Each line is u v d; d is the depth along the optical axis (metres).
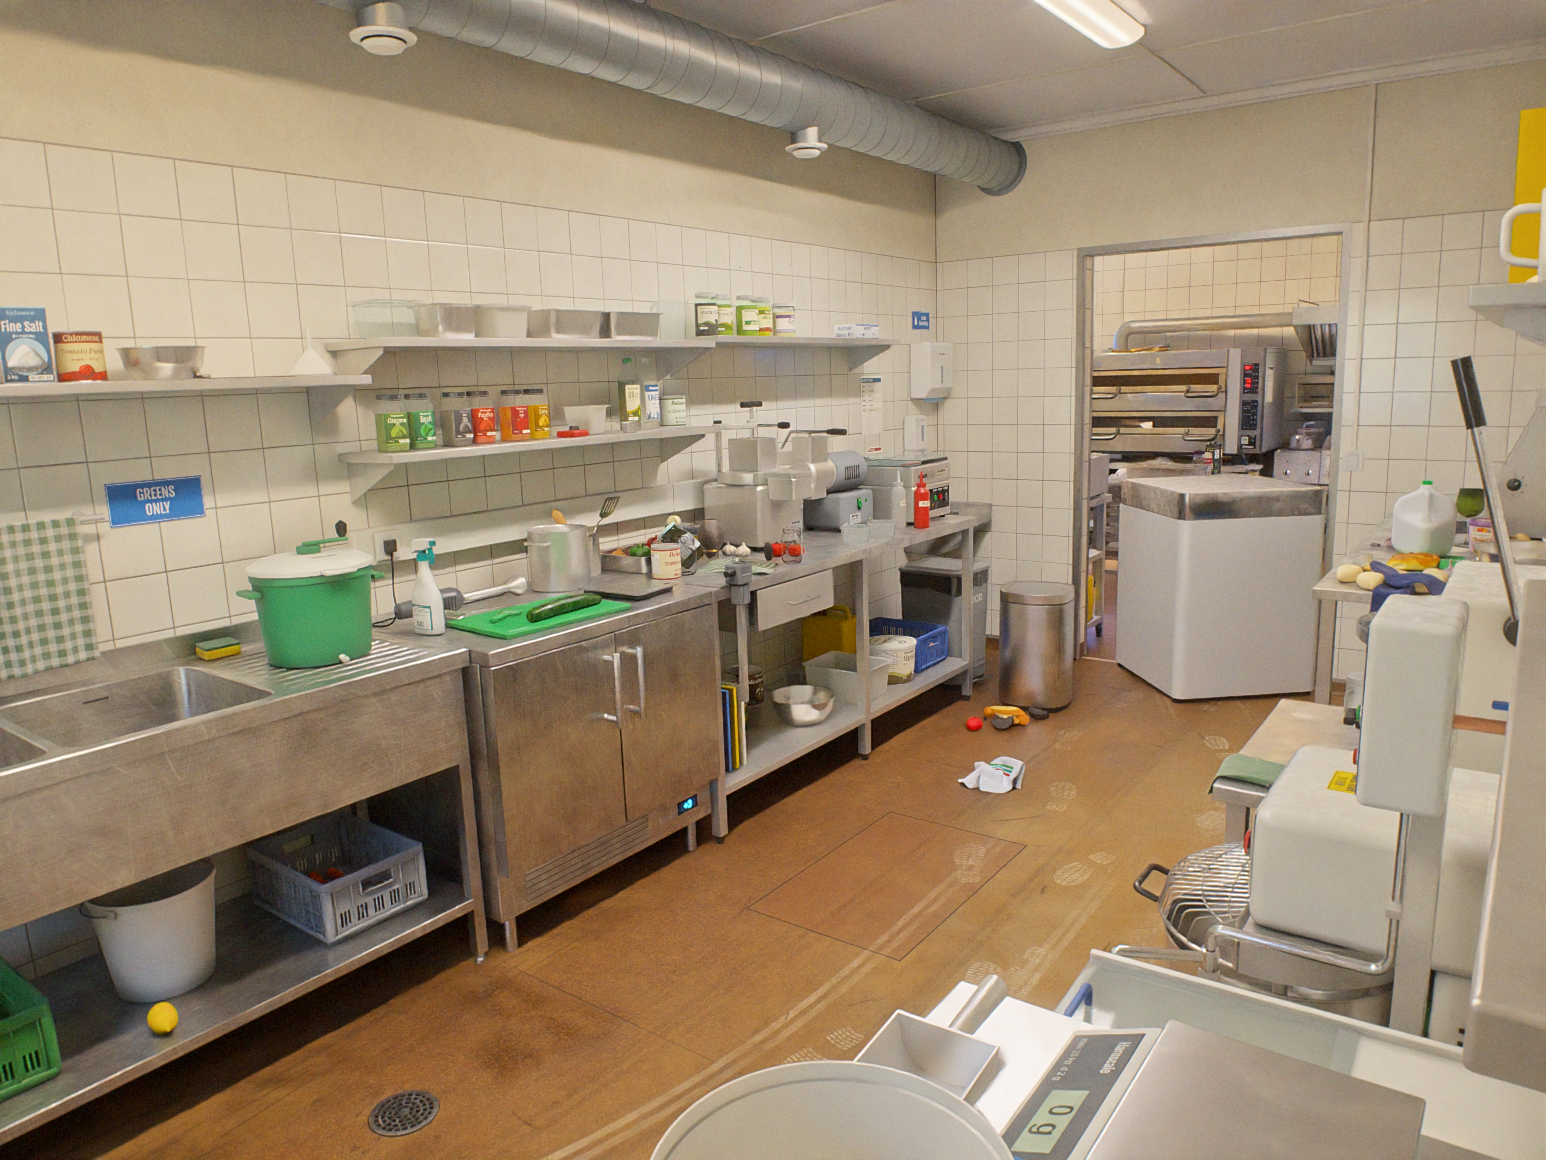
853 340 4.696
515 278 3.514
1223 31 3.914
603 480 3.922
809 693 4.357
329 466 3.034
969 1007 1.019
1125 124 5.090
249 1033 2.584
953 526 4.718
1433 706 1.260
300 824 3.052
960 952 2.862
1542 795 0.393
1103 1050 0.953
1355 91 4.485
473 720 2.777
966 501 5.955
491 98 3.376
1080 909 3.066
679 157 4.105
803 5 3.533
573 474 3.799
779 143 4.607
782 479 4.055
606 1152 2.148
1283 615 4.852
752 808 3.886
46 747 2.038
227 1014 2.326
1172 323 9.211
